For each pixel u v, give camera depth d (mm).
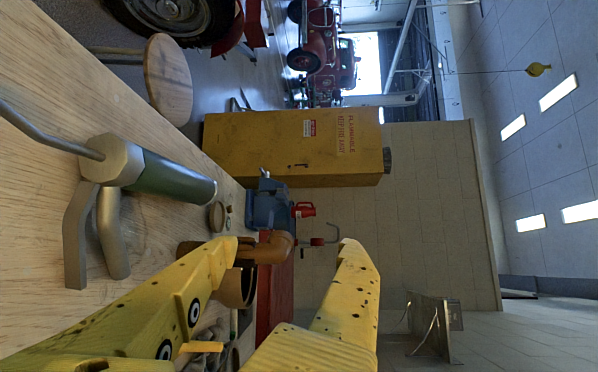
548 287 3721
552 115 7224
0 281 264
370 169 2608
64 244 315
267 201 1061
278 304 1458
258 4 2482
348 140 2691
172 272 89
